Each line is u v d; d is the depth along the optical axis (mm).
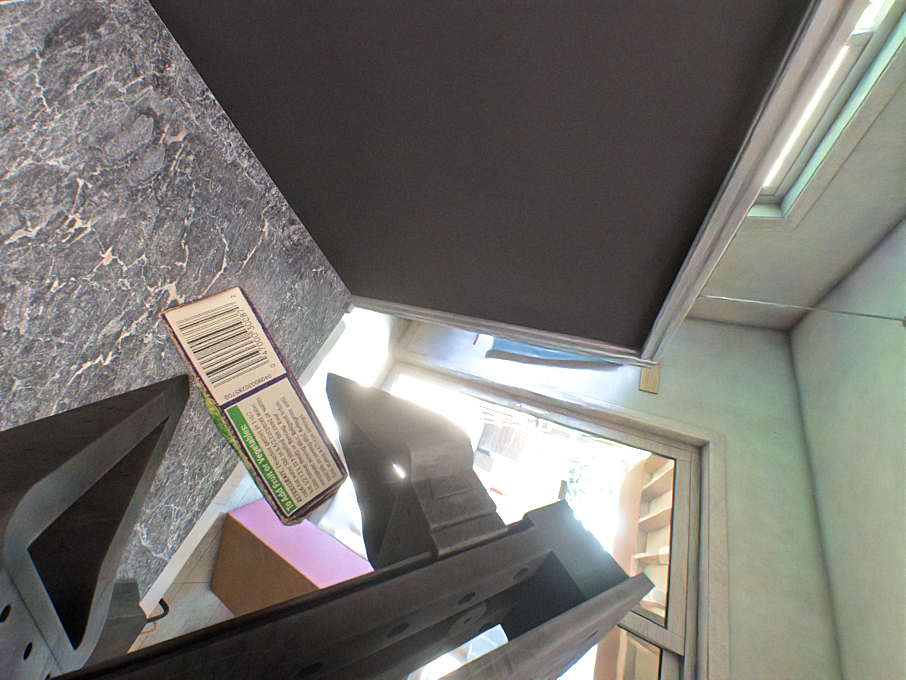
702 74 195
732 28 176
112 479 80
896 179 1138
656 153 239
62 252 298
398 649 66
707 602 1232
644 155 244
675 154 235
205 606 1469
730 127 210
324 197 446
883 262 1260
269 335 114
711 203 251
